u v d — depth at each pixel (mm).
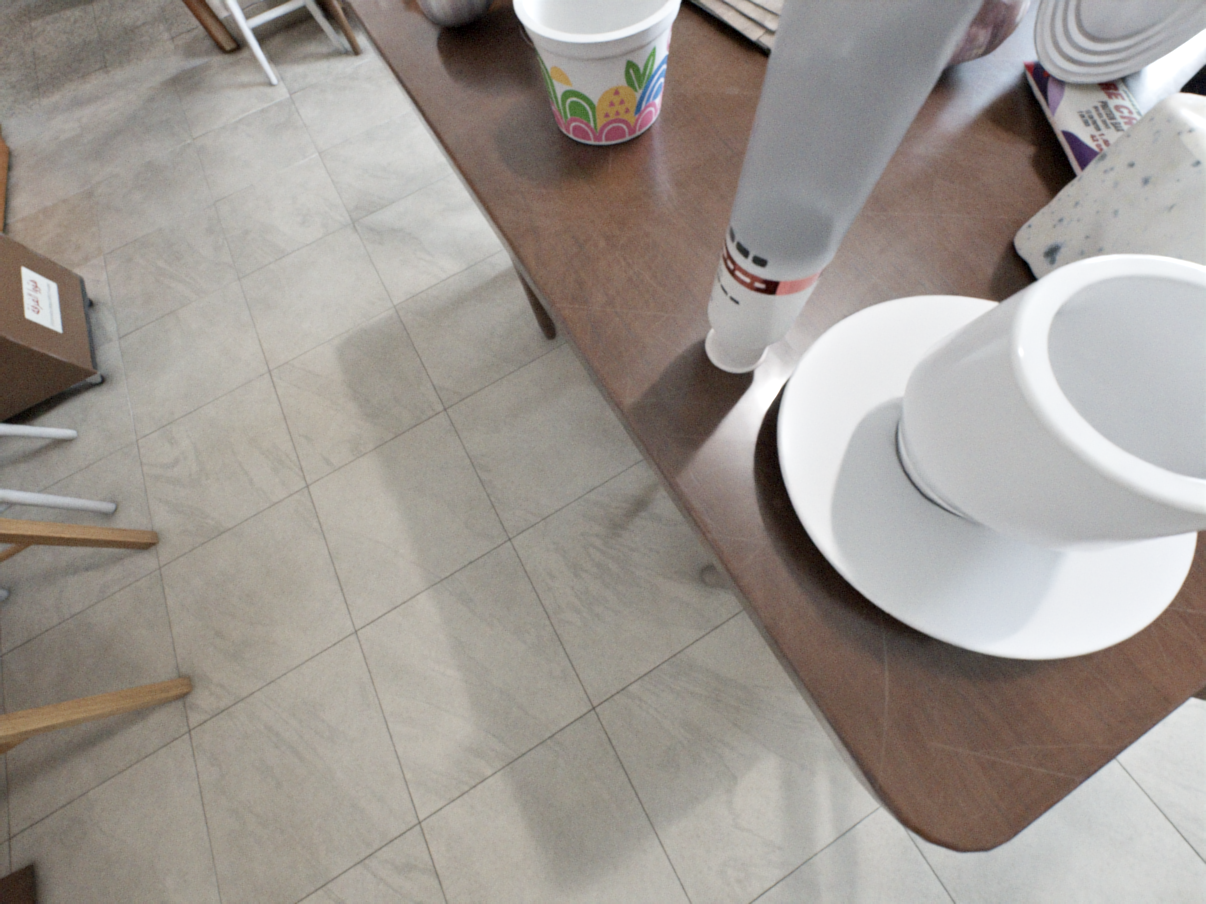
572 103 242
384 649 896
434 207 1313
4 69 1808
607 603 888
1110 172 170
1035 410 102
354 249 1283
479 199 261
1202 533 165
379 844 783
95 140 1581
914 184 234
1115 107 217
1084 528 111
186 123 1567
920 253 218
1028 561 152
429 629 901
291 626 928
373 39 326
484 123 281
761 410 197
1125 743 146
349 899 759
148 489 1071
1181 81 242
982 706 153
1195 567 161
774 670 822
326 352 1165
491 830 776
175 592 976
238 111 1563
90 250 1383
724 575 188
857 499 164
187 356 1202
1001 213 222
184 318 1250
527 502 975
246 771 841
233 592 964
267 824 808
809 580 172
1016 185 228
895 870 709
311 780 827
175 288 1294
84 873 807
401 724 846
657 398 204
